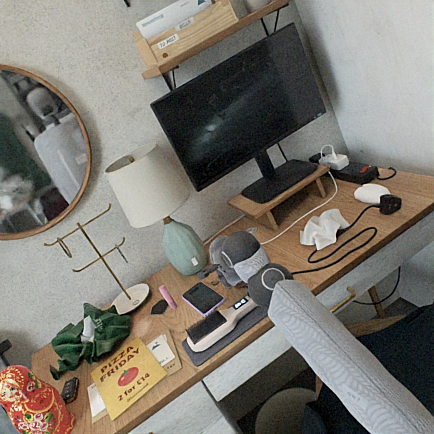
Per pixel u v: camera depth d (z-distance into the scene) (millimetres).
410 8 988
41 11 1117
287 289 746
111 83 1223
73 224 1284
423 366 928
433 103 1086
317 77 1452
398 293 1819
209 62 1308
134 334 1131
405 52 1072
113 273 1255
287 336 741
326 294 982
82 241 1307
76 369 1118
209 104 1184
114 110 1244
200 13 1140
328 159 1367
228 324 938
